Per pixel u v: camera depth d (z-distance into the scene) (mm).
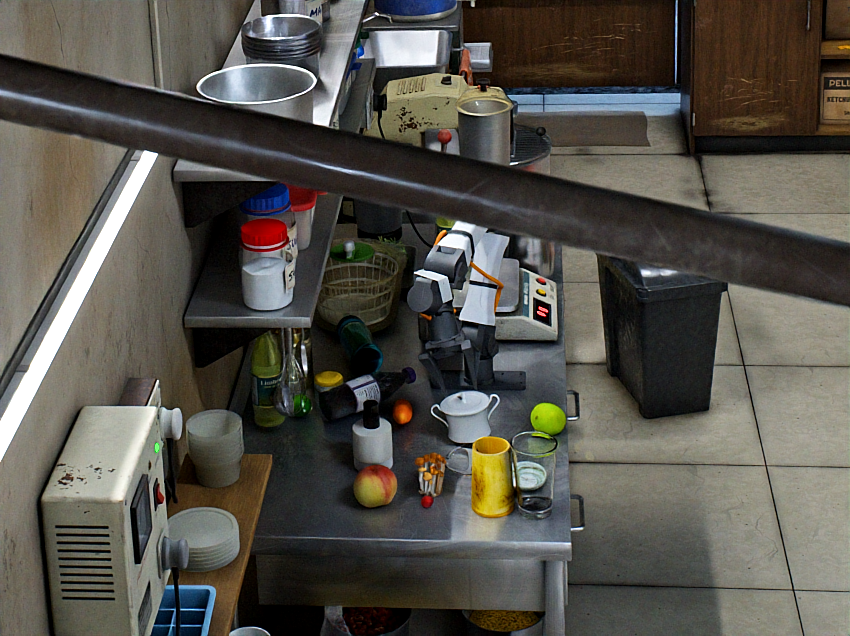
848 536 5078
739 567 4966
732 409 5738
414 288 3892
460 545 3620
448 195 722
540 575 3664
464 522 3675
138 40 3193
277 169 727
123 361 3050
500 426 4014
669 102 8279
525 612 4436
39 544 2541
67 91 729
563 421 3946
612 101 8327
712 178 7445
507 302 4356
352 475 3858
